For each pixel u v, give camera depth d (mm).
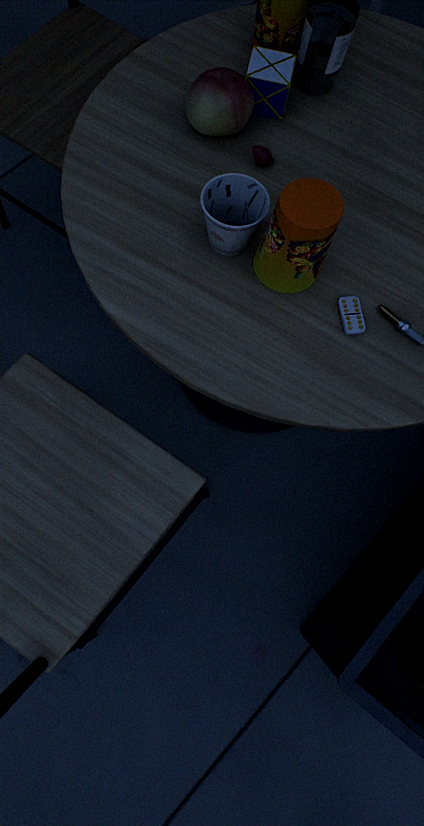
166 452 828
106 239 610
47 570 761
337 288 621
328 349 598
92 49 1040
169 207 630
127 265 603
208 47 708
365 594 1006
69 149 640
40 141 966
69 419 826
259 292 610
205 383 572
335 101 703
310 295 615
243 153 663
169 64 693
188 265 611
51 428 819
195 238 622
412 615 874
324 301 615
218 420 1304
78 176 630
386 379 595
